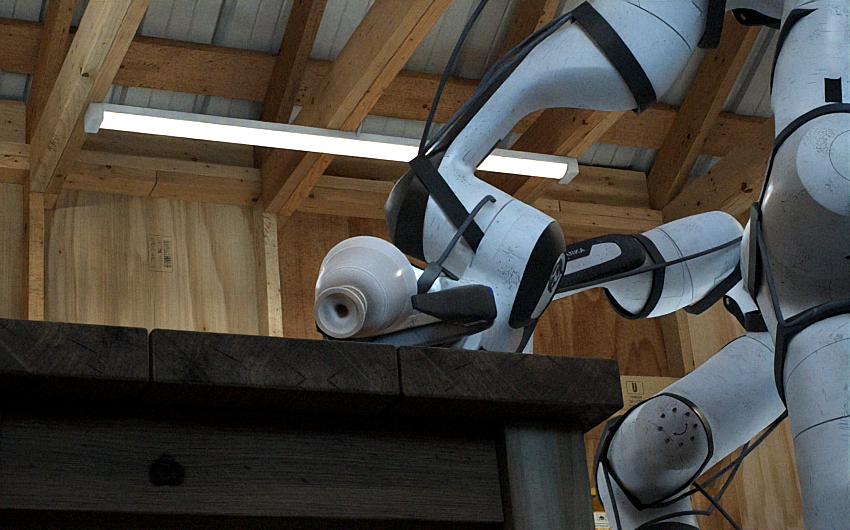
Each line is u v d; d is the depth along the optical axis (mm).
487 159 4393
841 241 1410
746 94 5206
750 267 1520
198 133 4122
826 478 1373
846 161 1381
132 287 4527
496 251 1635
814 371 1405
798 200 1405
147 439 1139
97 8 3795
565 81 1680
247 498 1148
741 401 2112
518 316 1645
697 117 5028
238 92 4707
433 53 4829
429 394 1183
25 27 4420
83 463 1116
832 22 1522
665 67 1670
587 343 4997
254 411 1180
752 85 5188
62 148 4226
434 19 3815
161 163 4606
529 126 5032
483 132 1690
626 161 5264
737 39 4863
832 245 1417
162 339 1124
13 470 1096
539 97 1703
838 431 1378
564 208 5049
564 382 1227
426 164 1668
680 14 1666
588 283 2128
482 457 1228
